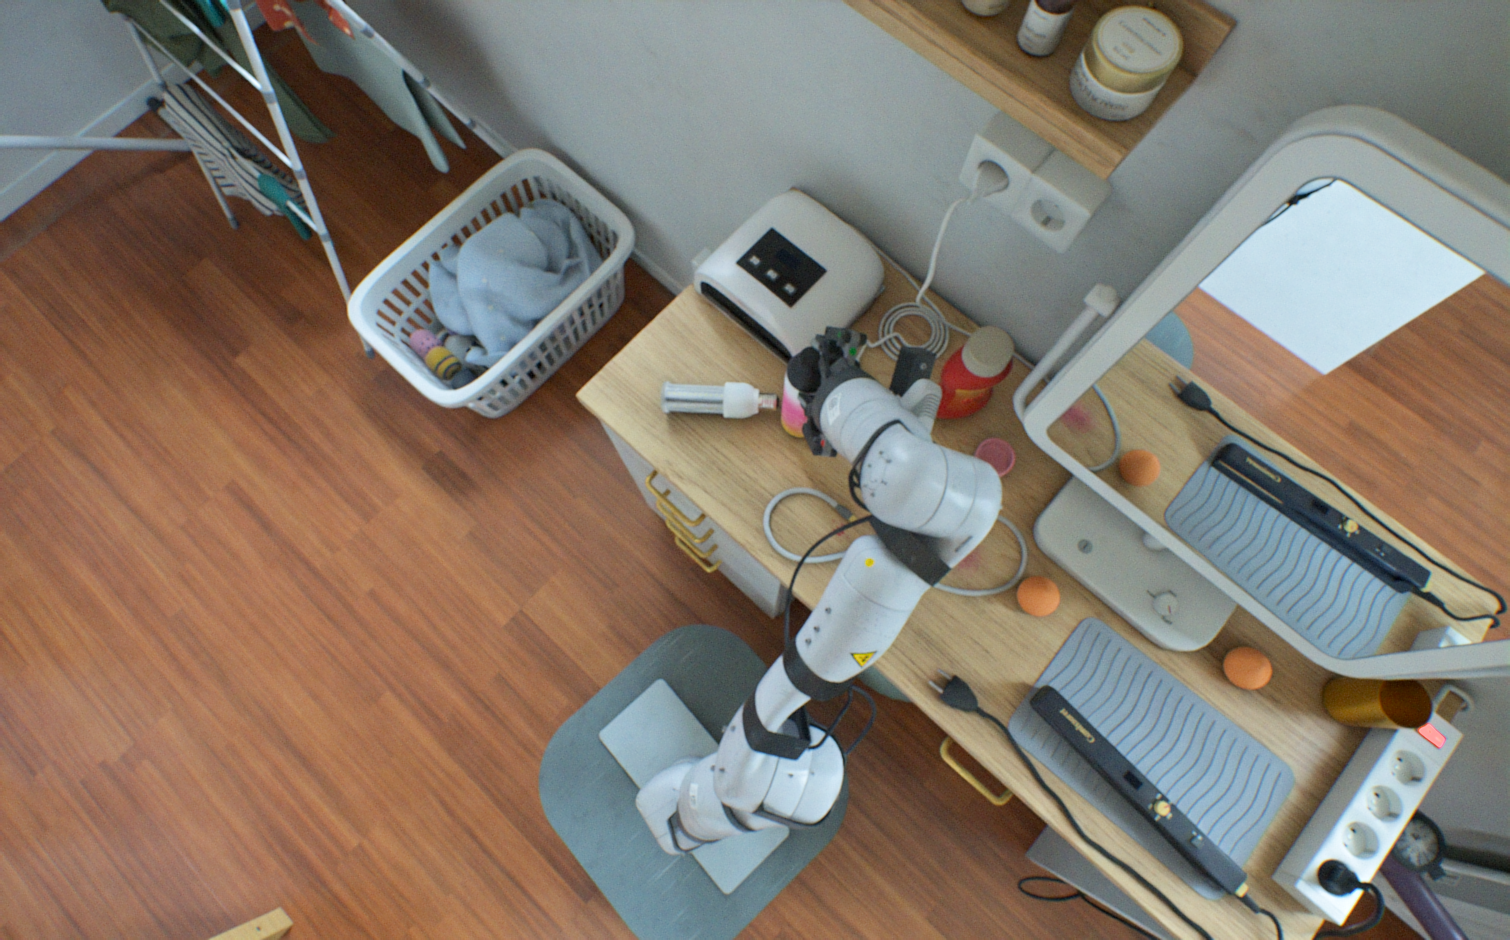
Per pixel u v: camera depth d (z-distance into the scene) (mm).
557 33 1368
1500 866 1211
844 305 1032
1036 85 612
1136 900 891
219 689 1716
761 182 1250
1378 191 480
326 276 1997
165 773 1669
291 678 1719
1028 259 932
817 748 683
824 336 855
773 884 1317
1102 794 919
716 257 1041
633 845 1338
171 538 1813
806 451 1046
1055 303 958
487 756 1666
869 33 841
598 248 1914
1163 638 946
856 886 1583
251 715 1699
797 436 1040
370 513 1820
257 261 2013
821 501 1026
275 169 1771
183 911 1594
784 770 682
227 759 1675
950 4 636
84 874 1617
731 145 1230
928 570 598
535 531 1801
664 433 1057
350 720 1692
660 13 1095
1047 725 942
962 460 581
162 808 1650
